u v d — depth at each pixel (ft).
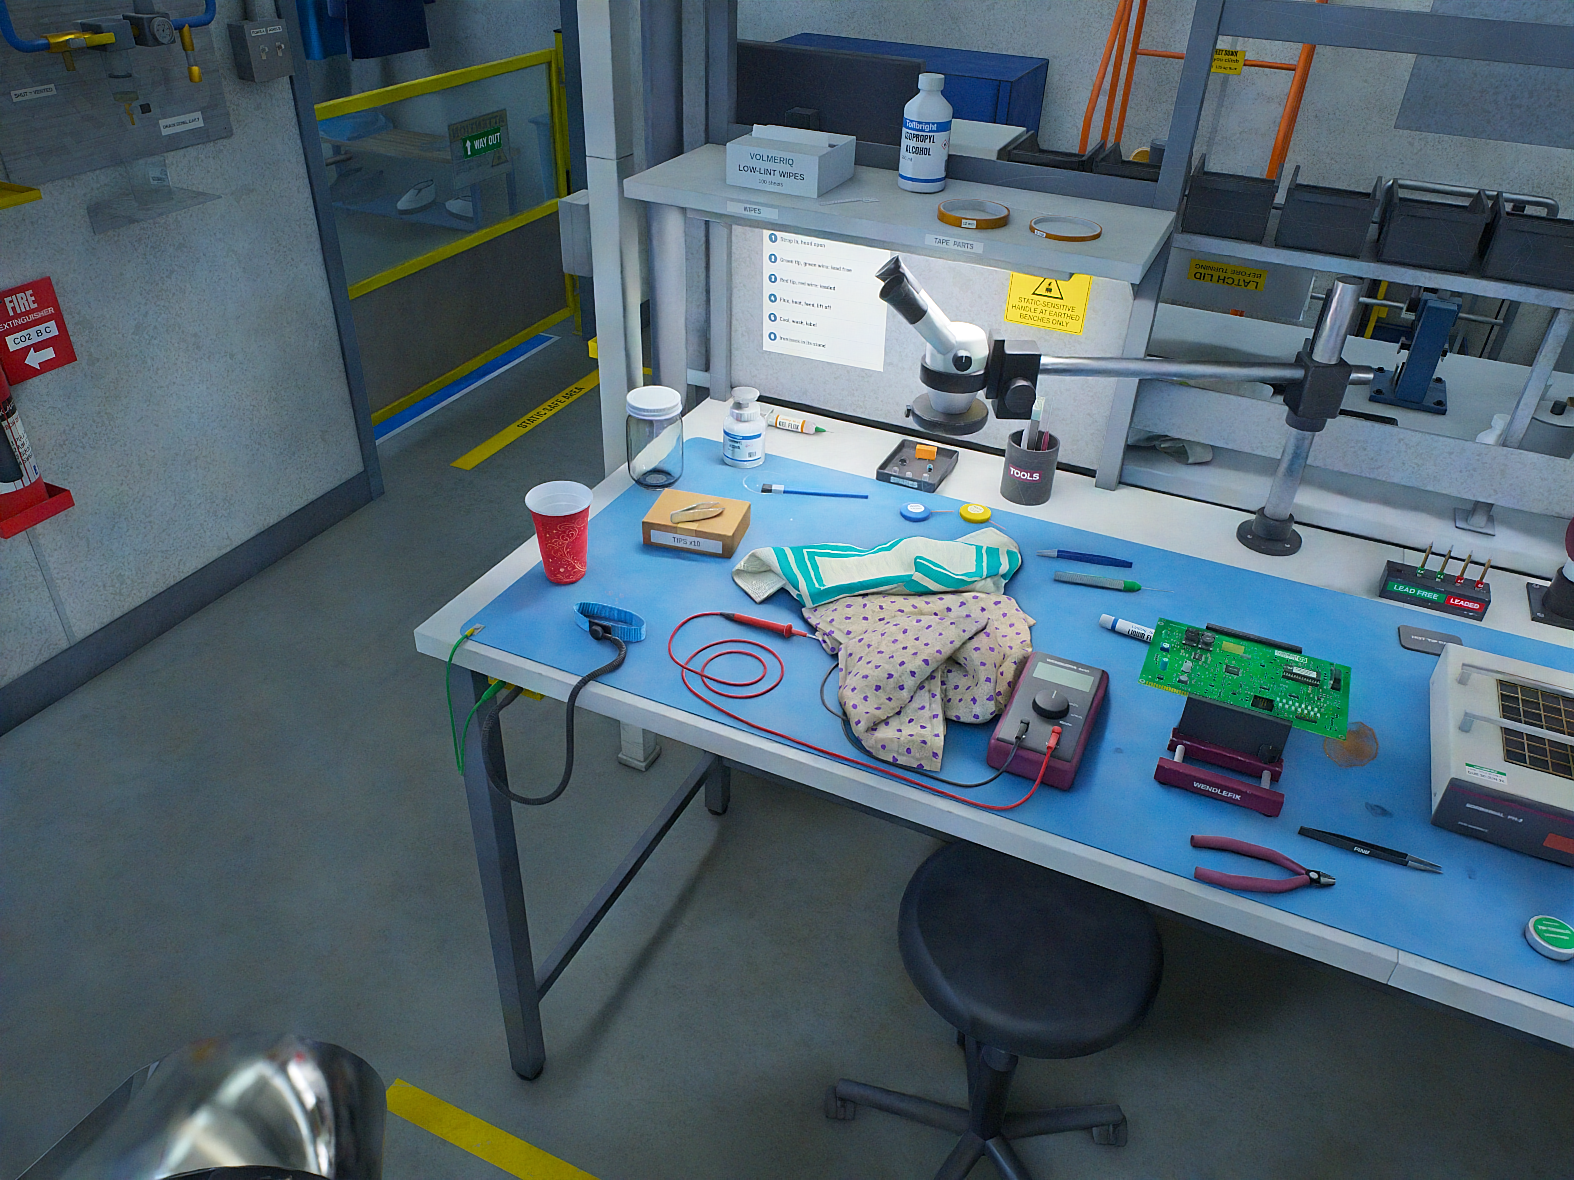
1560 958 3.227
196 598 9.364
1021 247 4.279
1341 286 4.448
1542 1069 6.307
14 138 7.138
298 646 9.073
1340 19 4.170
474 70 11.536
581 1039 6.265
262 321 9.276
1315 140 12.525
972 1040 6.010
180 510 9.026
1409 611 4.680
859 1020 6.421
